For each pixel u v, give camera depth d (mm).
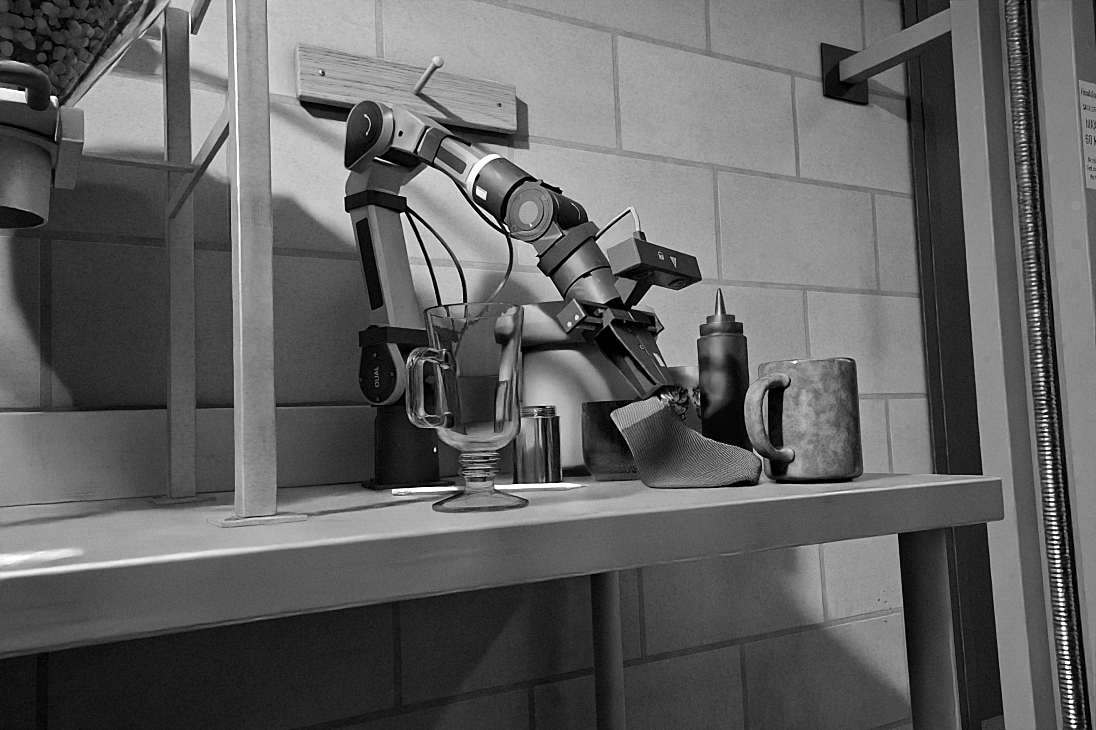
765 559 1515
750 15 1604
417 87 1213
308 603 486
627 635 1360
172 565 454
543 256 866
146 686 1022
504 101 1300
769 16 1628
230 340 1099
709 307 1499
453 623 1217
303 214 1159
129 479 1010
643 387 833
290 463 1102
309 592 487
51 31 686
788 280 1599
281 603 479
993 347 1420
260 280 628
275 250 1136
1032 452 1421
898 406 1720
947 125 2066
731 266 1532
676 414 826
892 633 1657
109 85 1055
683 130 1502
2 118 655
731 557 1477
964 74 1467
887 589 1660
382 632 1166
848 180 1701
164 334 1062
